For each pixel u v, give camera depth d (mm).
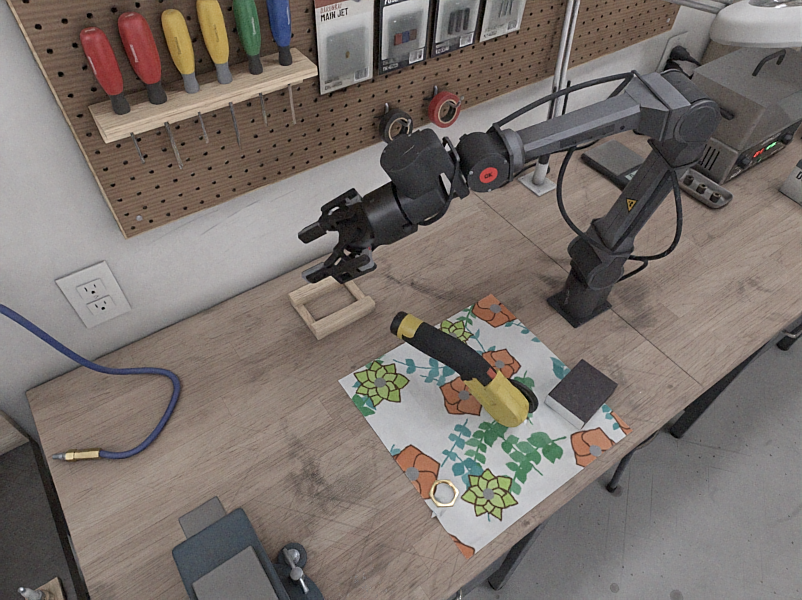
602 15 1095
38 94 638
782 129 1262
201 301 997
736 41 703
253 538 672
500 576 1449
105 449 836
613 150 1313
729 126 1185
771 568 1607
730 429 1884
